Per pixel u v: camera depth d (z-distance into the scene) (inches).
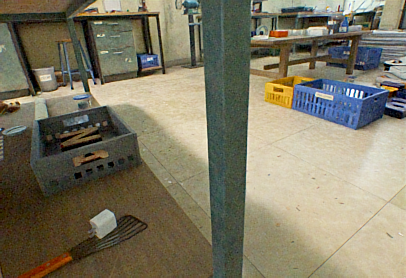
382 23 162.65
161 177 42.68
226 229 13.28
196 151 50.86
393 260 25.63
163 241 19.88
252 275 25.08
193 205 35.58
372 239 28.28
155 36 147.13
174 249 19.10
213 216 14.08
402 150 46.72
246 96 10.69
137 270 17.54
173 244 19.55
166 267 17.67
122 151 29.44
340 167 42.53
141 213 23.06
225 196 12.26
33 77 120.32
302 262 26.12
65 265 18.17
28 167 32.11
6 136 42.62
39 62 121.25
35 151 26.25
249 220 32.26
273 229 30.60
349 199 34.85
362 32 103.25
